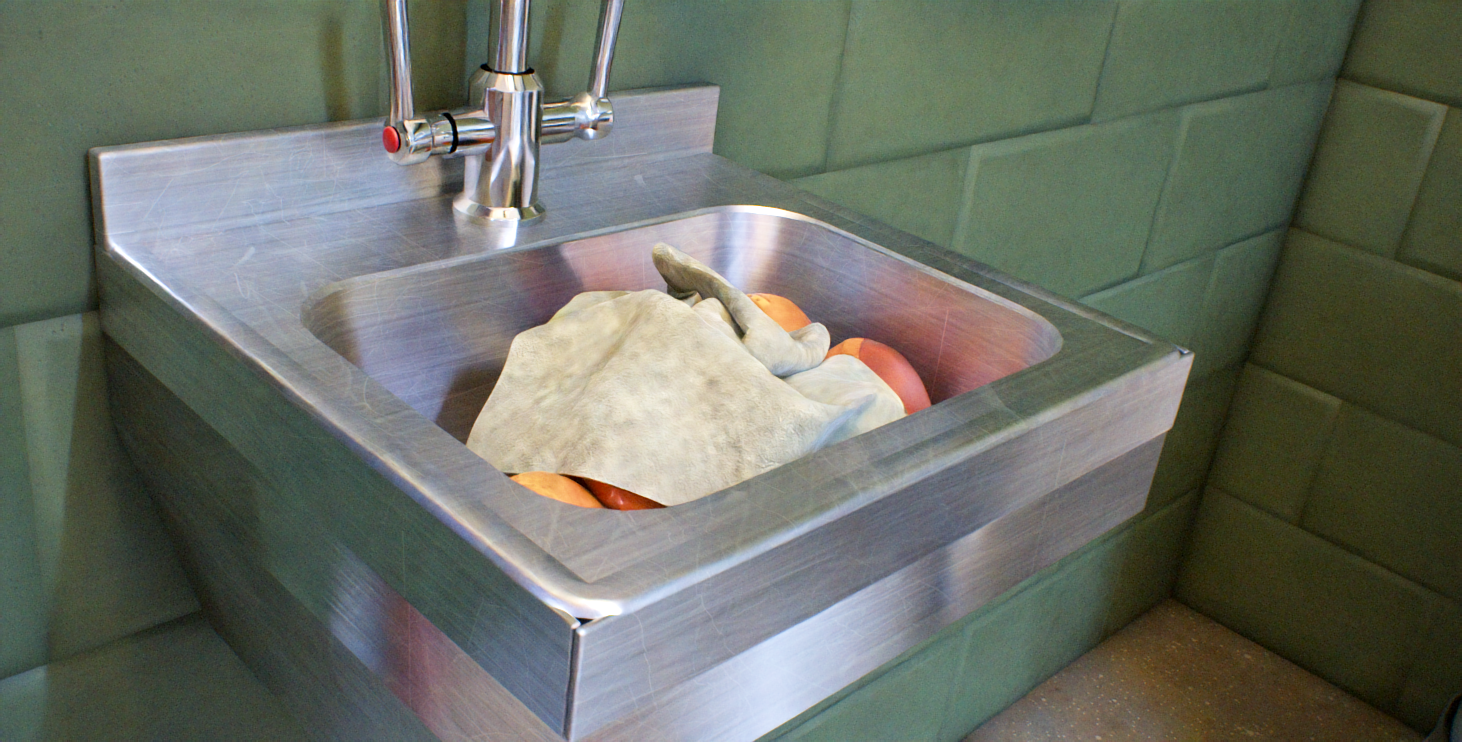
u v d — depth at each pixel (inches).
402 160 27.25
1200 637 78.07
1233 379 74.54
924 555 22.34
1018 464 23.54
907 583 22.47
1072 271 55.54
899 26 40.94
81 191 25.26
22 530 27.10
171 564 29.95
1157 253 60.77
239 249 26.20
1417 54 64.94
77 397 26.84
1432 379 67.76
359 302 25.78
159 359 24.60
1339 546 73.28
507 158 28.63
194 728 32.19
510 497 19.09
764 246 32.80
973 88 45.09
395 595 20.06
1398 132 66.32
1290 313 72.27
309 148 27.60
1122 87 52.34
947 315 29.82
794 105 38.89
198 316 23.16
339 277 25.54
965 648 62.91
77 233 25.52
